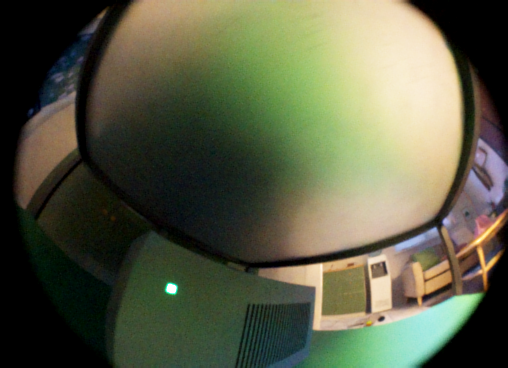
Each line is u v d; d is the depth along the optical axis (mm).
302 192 328
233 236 581
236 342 93
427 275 555
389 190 278
